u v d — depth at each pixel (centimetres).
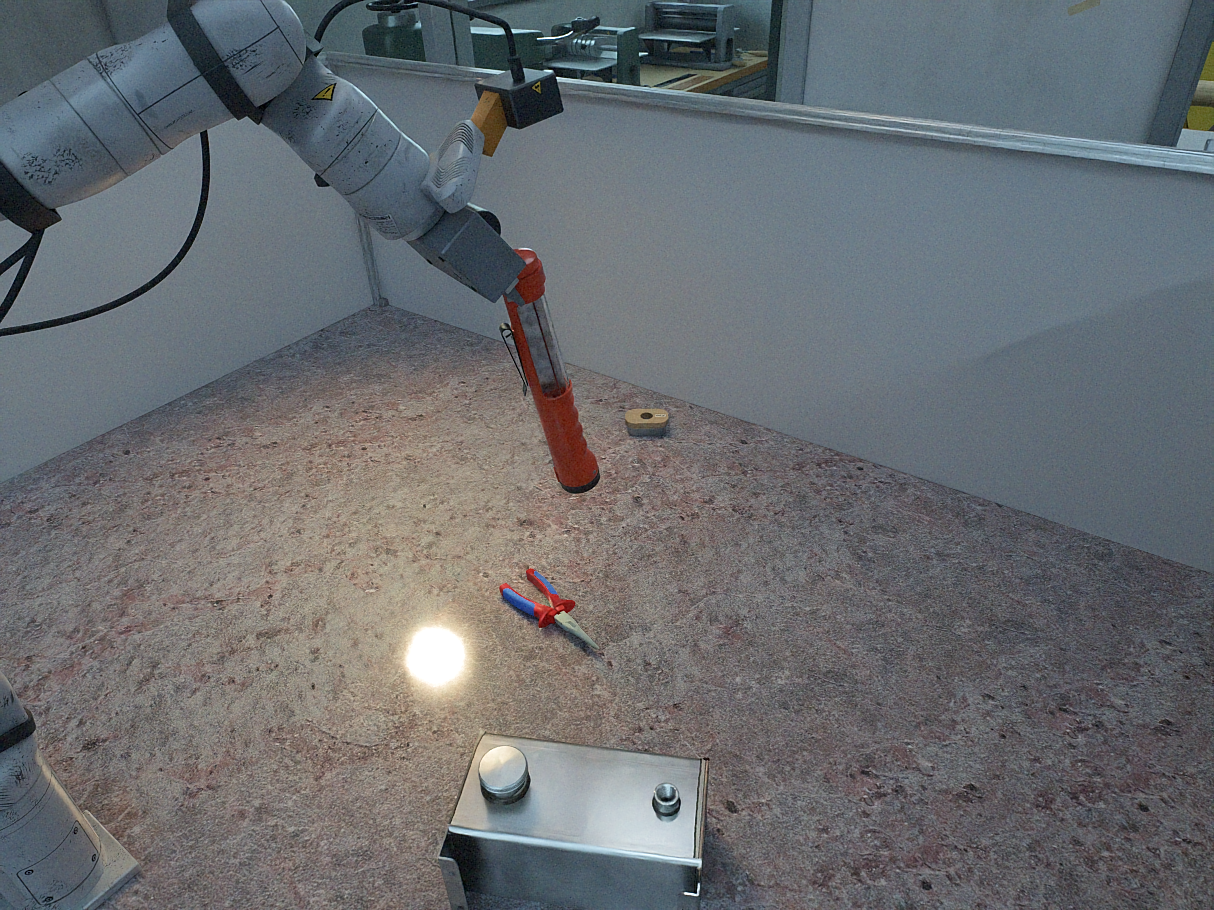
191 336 177.8
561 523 140.7
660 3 432.8
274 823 97.8
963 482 142.8
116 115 53.9
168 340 174.0
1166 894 87.6
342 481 152.7
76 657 120.1
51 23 234.2
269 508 146.9
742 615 122.1
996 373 130.2
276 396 178.7
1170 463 121.6
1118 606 120.9
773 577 128.3
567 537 137.7
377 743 106.3
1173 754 101.0
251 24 54.5
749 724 106.7
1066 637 116.5
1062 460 130.8
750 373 158.0
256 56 55.4
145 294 167.2
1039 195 114.7
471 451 159.1
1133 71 110.9
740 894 89.2
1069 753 101.6
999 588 124.7
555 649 118.0
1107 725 104.6
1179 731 103.6
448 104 169.9
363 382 182.3
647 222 155.2
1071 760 100.8
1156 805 95.7
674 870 81.2
